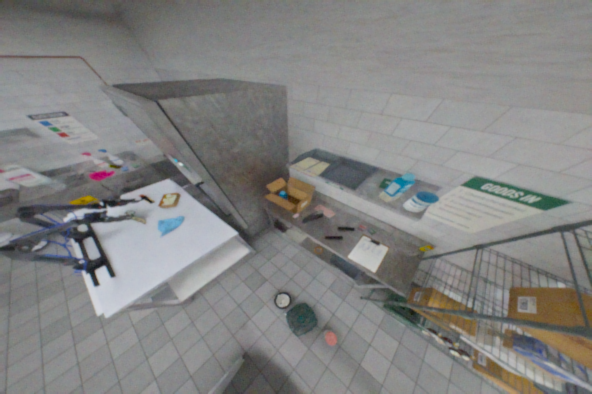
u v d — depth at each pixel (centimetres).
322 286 170.2
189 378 120.5
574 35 36.5
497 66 45.4
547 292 57.7
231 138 89.5
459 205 79.4
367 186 83.2
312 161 101.0
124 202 129.4
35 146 160.3
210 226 133.6
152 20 122.5
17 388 115.9
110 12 140.6
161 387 117.1
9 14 115.3
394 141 77.3
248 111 85.7
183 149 75.9
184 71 146.1
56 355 128.9
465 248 93.3
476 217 78.6
